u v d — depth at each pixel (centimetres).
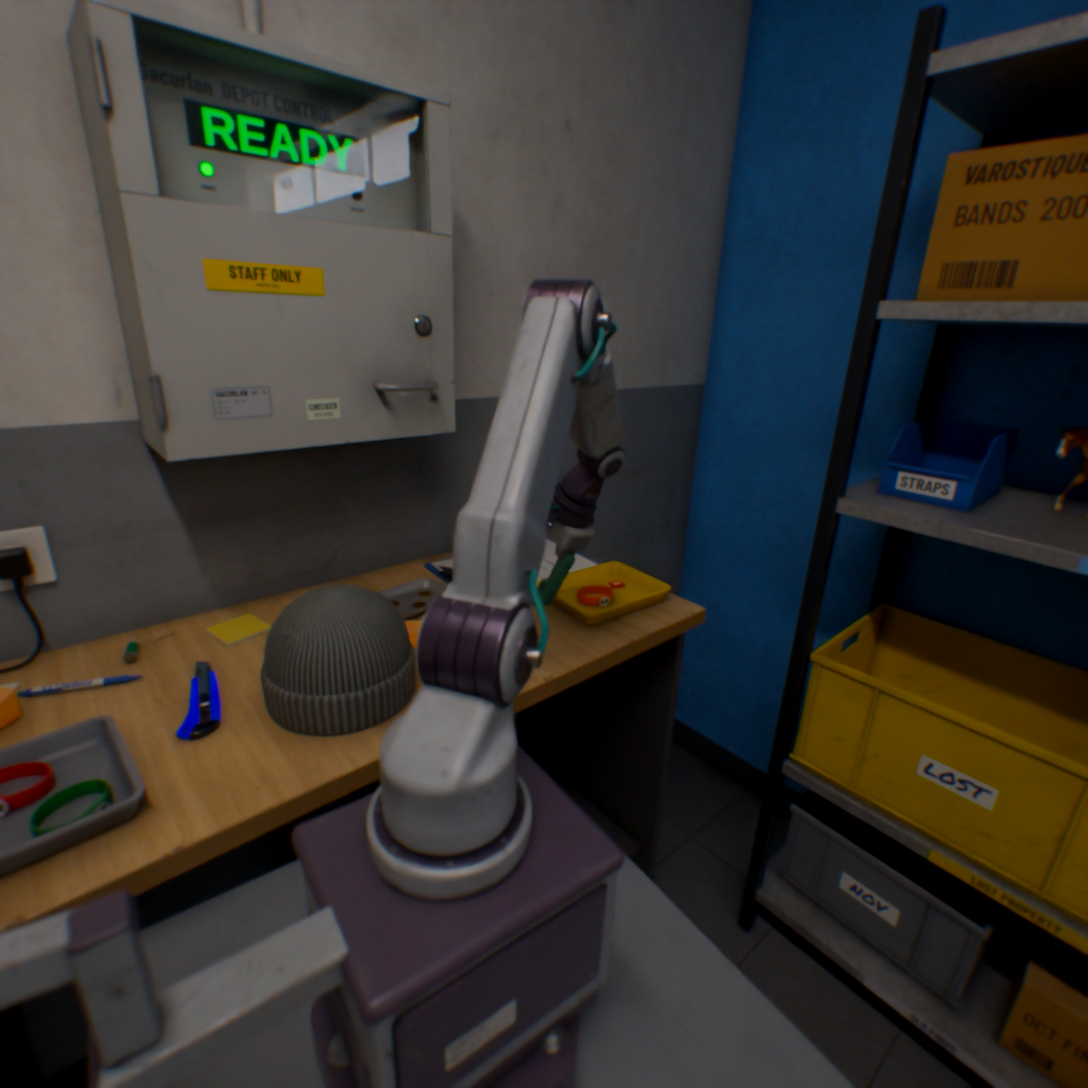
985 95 95.9
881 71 129.9
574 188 128.6
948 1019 118.8
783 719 129.3
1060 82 90.0
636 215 142.1
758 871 142.6
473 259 117.8
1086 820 94.4
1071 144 84.9
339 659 72.0
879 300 99.9
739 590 182.7
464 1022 39.8
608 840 46.4
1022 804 100.5
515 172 118.5
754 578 178.0
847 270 142.6
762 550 174.2
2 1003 27.7
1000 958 130.9
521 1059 46.7
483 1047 42.0
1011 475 126.4
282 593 110.8
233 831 61.1
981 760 103.8
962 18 118.1
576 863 44.2
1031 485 124.2
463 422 126.7
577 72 121.3
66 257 79.3
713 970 58.6
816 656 122.1
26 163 74.5
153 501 93.6
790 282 153.3
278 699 73.3
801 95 142.8
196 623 99.2
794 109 144.6
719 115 150.9
